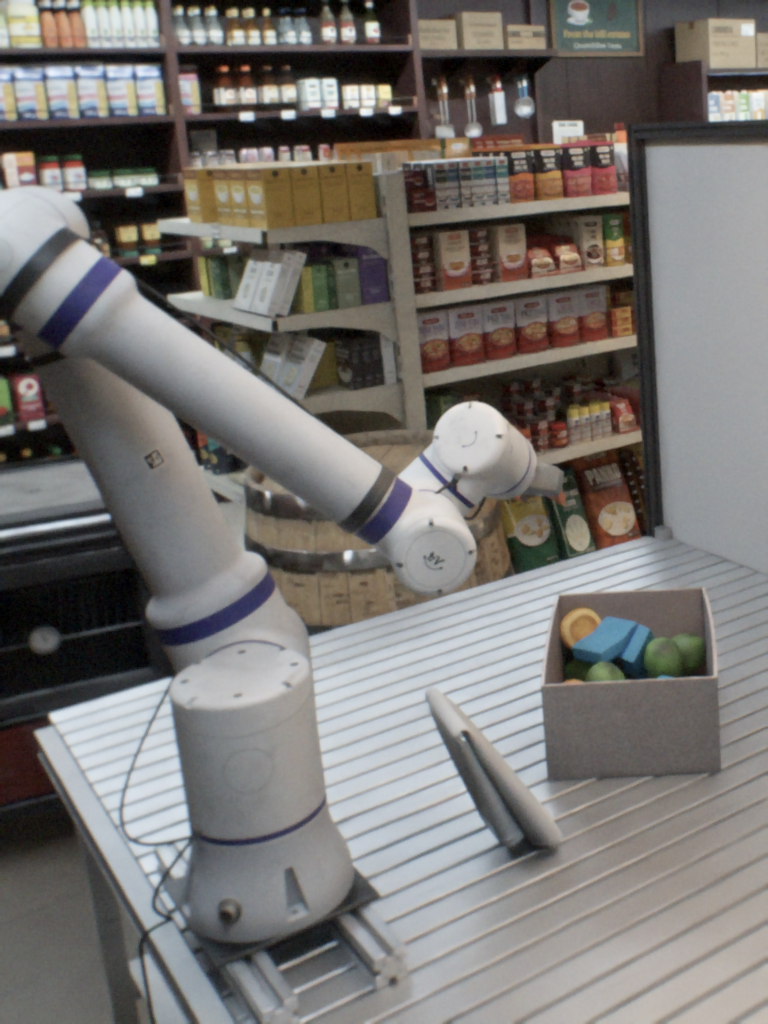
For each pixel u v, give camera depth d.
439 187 3.779
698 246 2.517
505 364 3.985
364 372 3.650
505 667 2.154
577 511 4.371
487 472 1.577
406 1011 1.321
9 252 1.246
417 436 3.315
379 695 2.069
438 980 1.367
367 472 1.432
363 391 3.636
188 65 5.720
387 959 1.357
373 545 1.459
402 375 3.701
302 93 5.803
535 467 1.713
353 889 1.464
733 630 2.263
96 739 1.959
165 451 1.476
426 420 3.946
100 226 5.570
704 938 1.417
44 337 1.294
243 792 1.358
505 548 3.109
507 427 1.593
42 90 5.033
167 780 1.824
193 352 1.345
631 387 4.618
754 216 2.365
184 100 5.476
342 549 2.780
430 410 4.038
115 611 3.325
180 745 1.371
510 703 2.019
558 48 7.040
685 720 1.758
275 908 1.379
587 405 4.410
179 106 5.351
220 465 4.079
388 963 1.357
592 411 4.308
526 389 4.296
